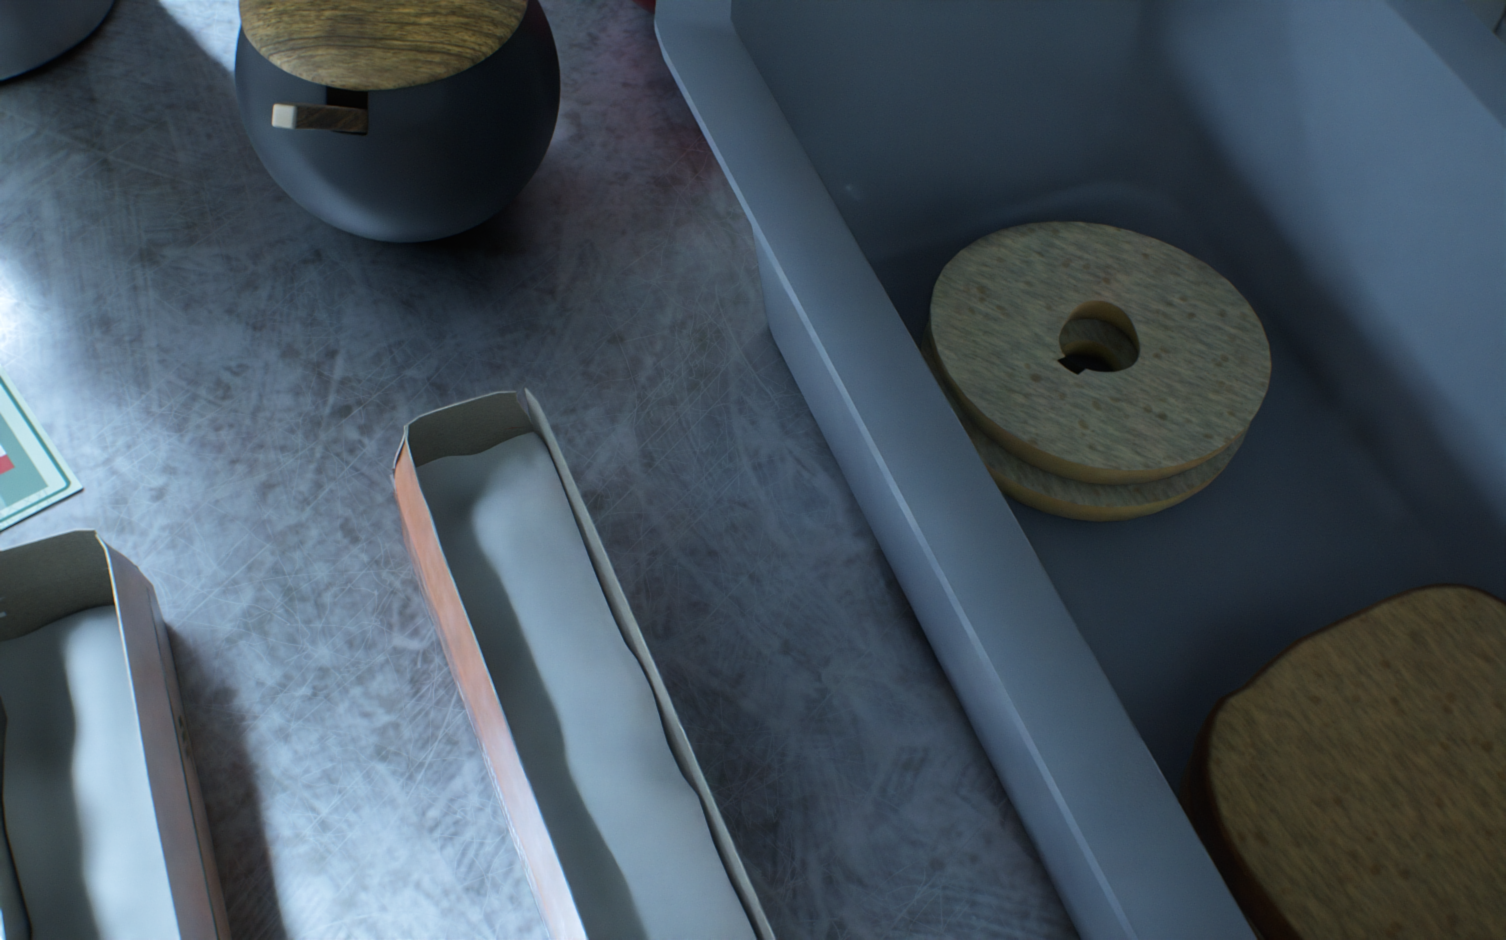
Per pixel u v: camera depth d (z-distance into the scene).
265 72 0.520
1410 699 0.417
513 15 0.524
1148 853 0.322
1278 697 0.415
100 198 0.584
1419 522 0.509
